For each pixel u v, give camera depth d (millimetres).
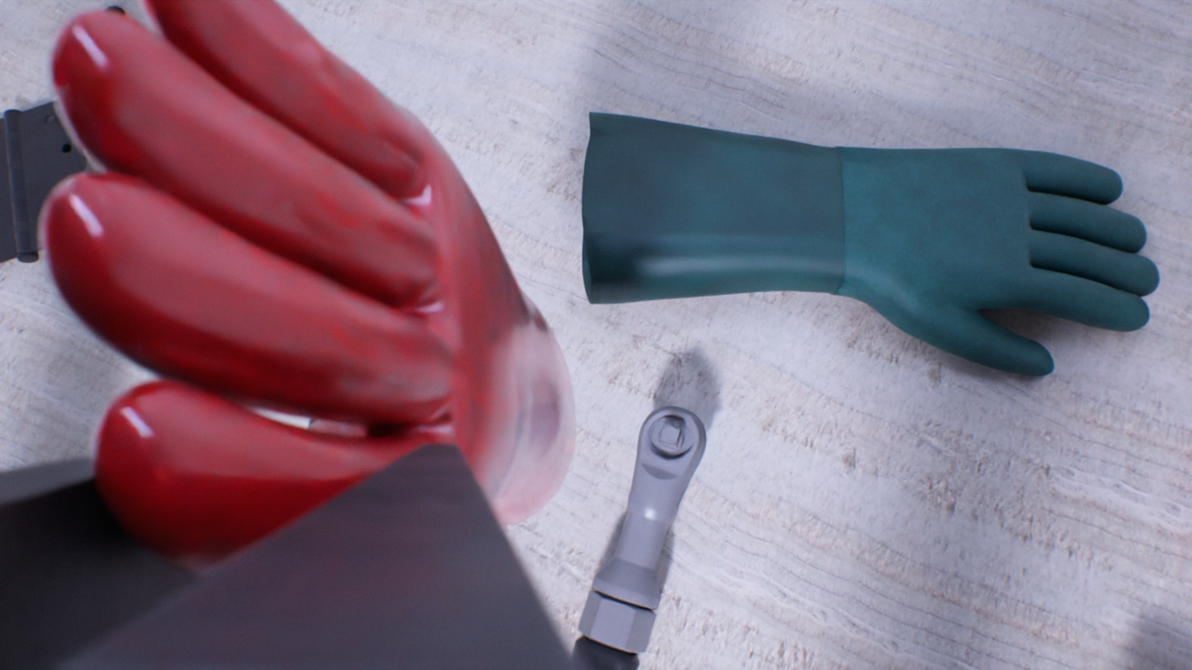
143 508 92
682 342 566
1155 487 509
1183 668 483
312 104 130
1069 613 497
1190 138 561
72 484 91
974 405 534
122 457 90
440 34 649
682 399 556
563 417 299
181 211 99
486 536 70
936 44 599
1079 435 522
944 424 533
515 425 192
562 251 592
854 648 506
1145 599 495
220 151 105
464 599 53
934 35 601
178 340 97
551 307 583
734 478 539
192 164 103
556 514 546
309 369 114
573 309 580
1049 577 503
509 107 626
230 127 107
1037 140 573
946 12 605
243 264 104
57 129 655
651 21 631
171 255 95
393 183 163
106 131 95
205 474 95
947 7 606
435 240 163
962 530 516
